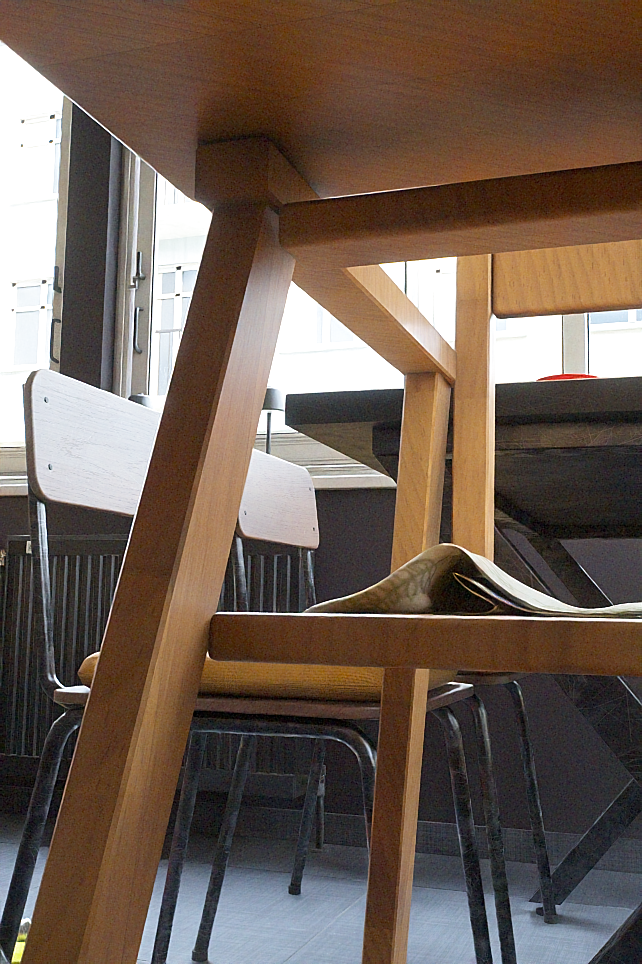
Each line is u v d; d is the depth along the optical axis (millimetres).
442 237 381
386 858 699
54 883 333
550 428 922
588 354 2520
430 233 377
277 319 419
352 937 1763
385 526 2519
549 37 325
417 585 498
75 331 2878
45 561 1200
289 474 1981
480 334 701
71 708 1148
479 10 311
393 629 363
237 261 392
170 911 1492
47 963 326
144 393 2859
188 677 373
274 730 1062
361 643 366
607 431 906
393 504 2519
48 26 324
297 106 372
